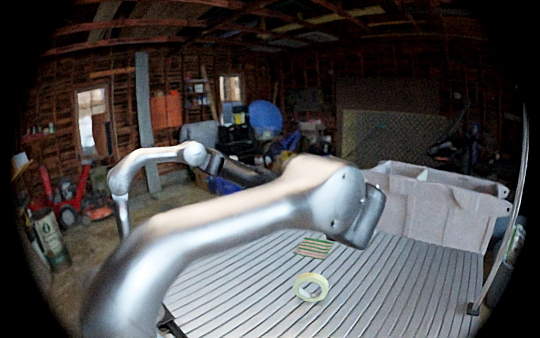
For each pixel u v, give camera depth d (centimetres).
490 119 297.6
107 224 294.3
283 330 61.9
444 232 131.4
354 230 24.2
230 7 240.9
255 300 76.3
